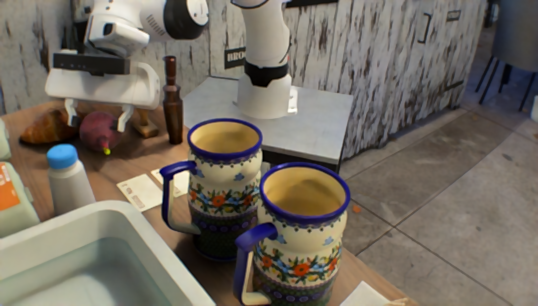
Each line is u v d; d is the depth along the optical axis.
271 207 0.344
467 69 2.883
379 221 1.868
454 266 1.635
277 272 0.372
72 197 0.512
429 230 1.829
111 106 0.860
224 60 1.349
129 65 0.629
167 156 0.699
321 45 1.655
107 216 0.440
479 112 3.056
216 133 0.486
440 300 1.476
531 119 3.035
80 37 0.971
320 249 0.357
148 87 0.663
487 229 1.846
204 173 0.428
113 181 0.628
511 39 2.812
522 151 2.547
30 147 0.699
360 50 1.906
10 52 0.912
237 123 0.483
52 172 0.499
